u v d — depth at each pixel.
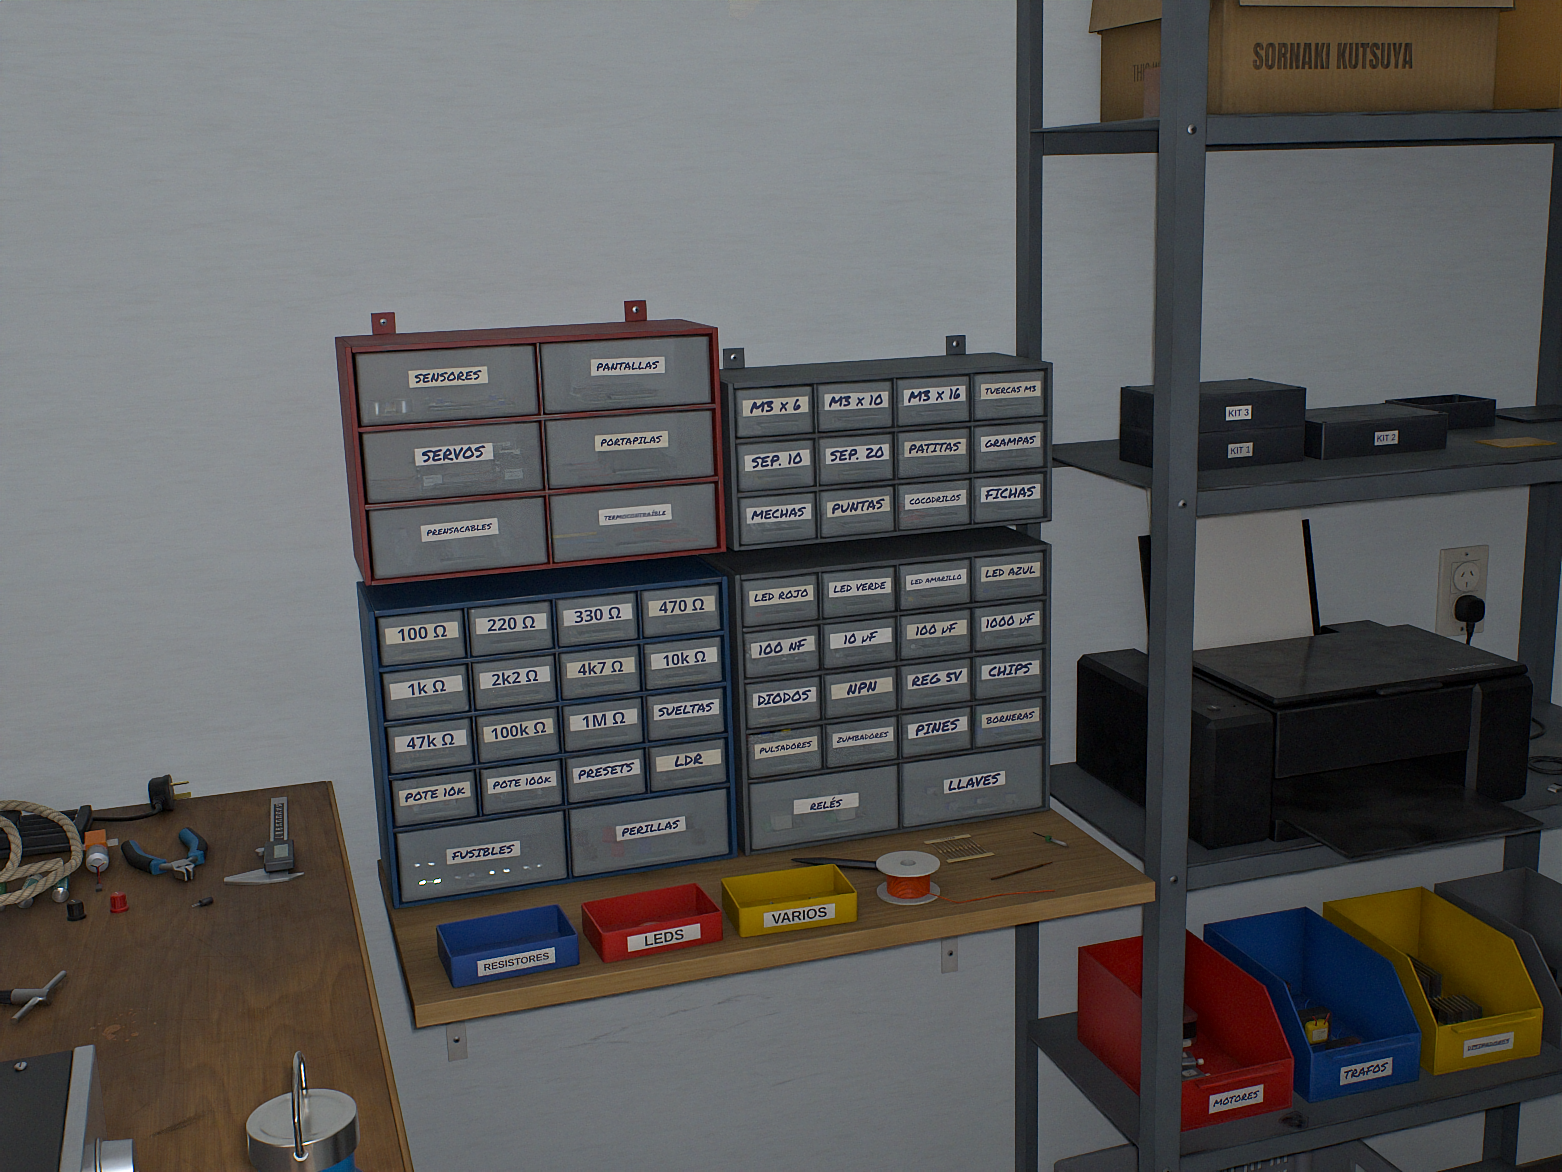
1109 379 2.031
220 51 1.656
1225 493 1.707
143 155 1.653
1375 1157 2.192
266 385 1.733
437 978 1.577
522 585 1.758
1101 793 2.006
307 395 1.748
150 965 1.390
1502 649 2.301
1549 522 2.268
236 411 1.729
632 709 1.770
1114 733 1.971
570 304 1.812
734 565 1.823
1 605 1.697
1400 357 2.154
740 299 1.870
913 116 1.888
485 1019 1.951
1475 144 2.113
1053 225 1.968
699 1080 2.054
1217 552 2.078
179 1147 1.118
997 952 2.149
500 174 1.762
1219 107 1.673
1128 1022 1.993
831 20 1.837
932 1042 2.146
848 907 1.667
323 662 1.809
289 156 1.695
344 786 1.844
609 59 1.773
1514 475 1.815
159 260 1.677
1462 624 2.262
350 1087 1.188
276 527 1.765
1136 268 2.012
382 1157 1.099
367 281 1.743
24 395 1.664
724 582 1.773
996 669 1.895
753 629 1.794
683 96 1.804
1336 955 2.136
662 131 1.805
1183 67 1.597
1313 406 2.128
